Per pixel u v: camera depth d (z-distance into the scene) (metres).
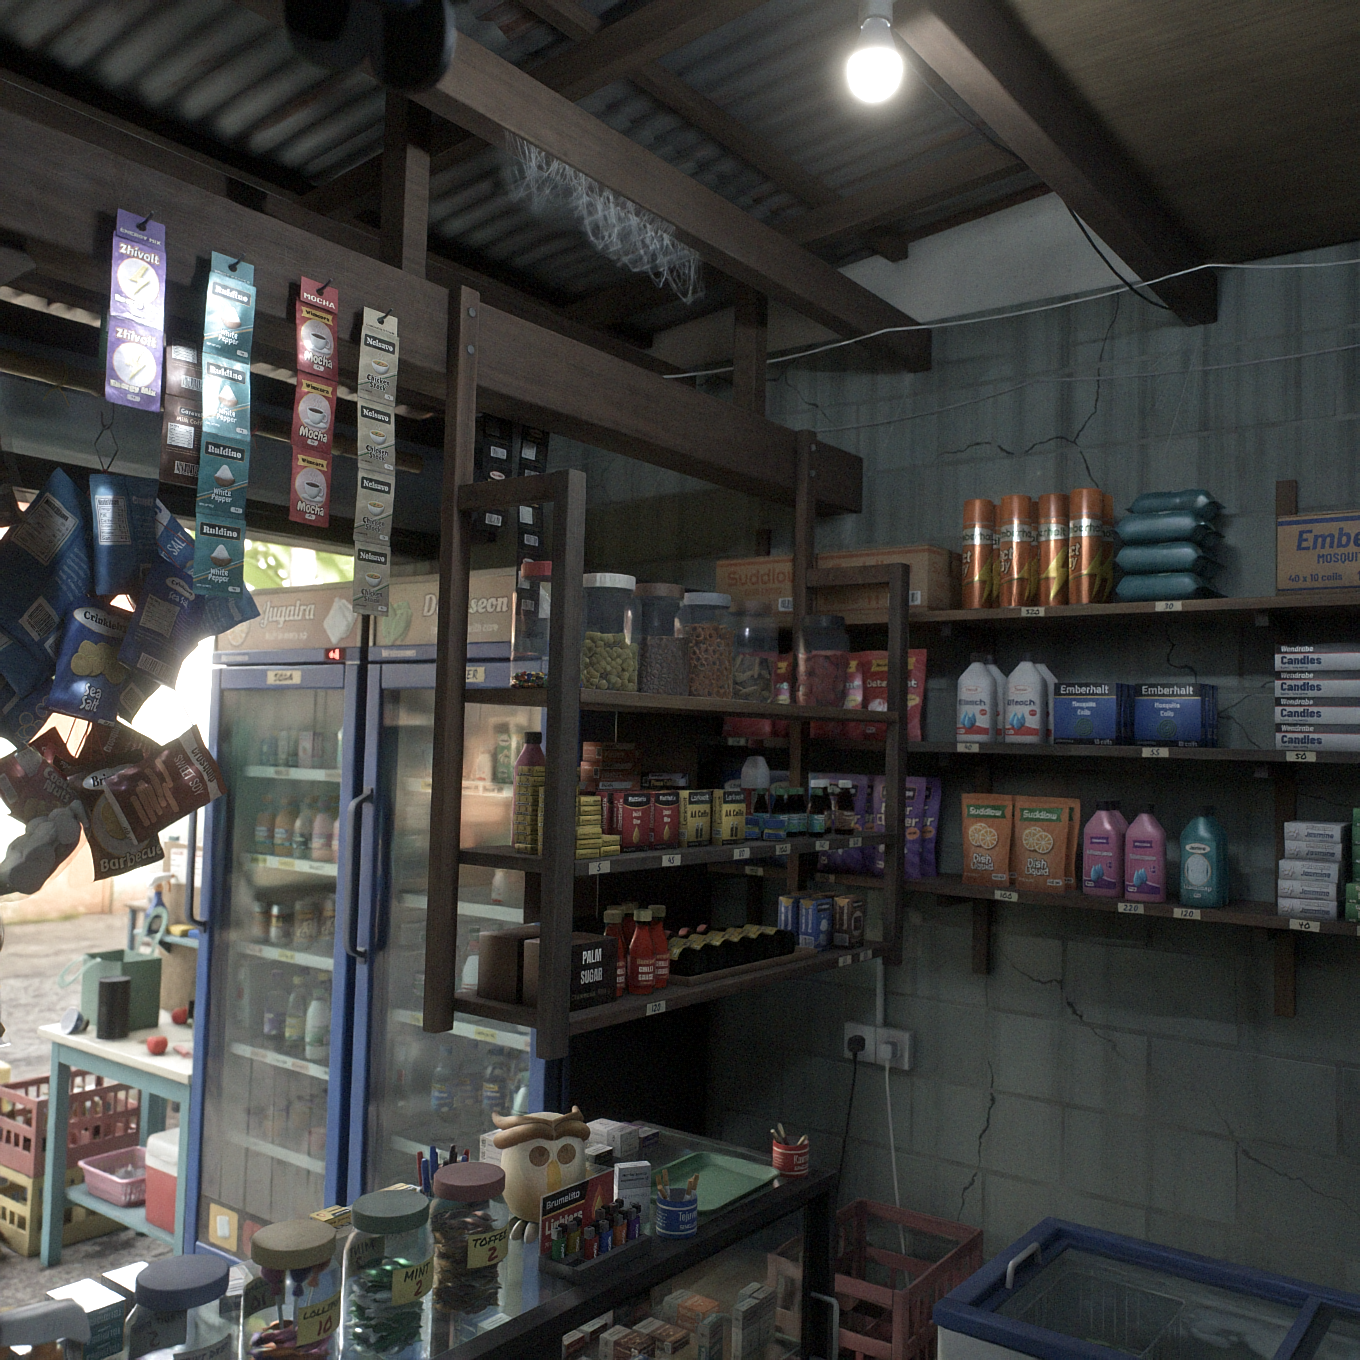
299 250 1.790
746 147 2.534
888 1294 2.410
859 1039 2.975
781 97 2.462
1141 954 2.657
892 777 2.672
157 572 2.144
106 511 2.085
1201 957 2.586
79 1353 1.507
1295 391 2.540
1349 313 2.489
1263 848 2.528
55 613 2.033
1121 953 2.682
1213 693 2.486
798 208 2.928
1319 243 2.536
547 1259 1.801
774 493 2.896
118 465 3.030
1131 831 2.455
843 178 2.785
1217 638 2.603
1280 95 1.917
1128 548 2.484
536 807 1.950
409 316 1.952
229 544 1.668
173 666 2.156
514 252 3.028
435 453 3.775
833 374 3.190
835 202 2.777
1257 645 2.556
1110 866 2.499
